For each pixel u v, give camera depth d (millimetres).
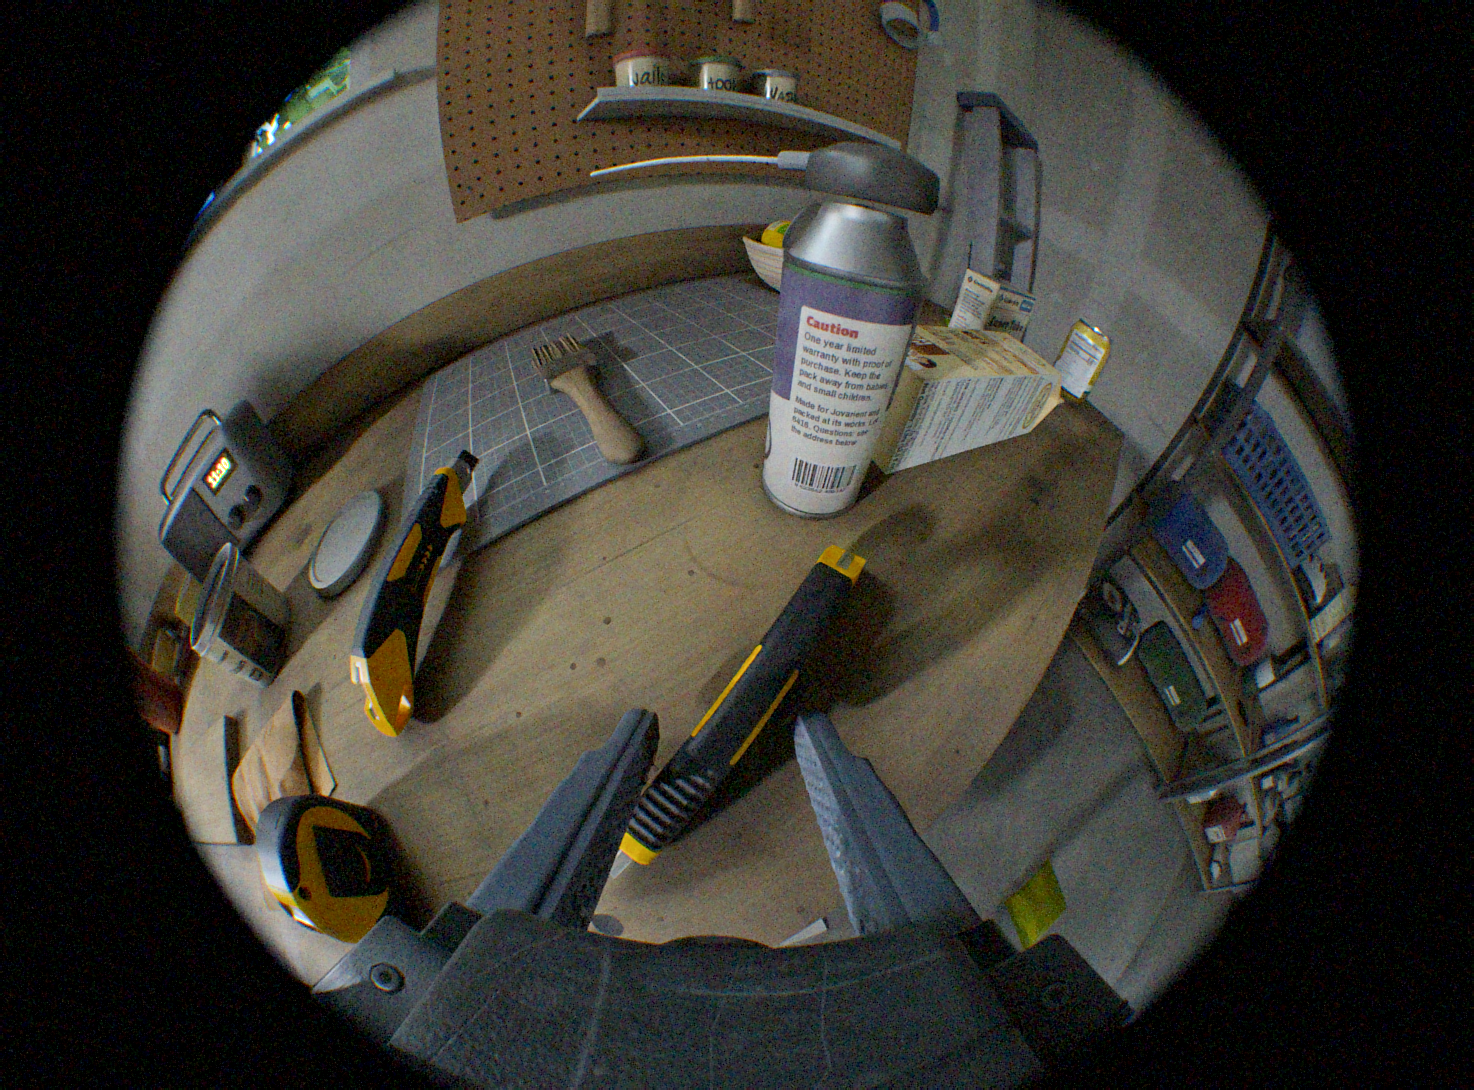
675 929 79
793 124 296
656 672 145
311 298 149
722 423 239
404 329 276
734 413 246
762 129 314
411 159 126
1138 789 567
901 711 134
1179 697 580
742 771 121
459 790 101
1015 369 192
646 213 379
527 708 130
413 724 114
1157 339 503
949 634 155
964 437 223
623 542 184
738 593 168
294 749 70
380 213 152
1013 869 559
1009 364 196
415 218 194
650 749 101
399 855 70
